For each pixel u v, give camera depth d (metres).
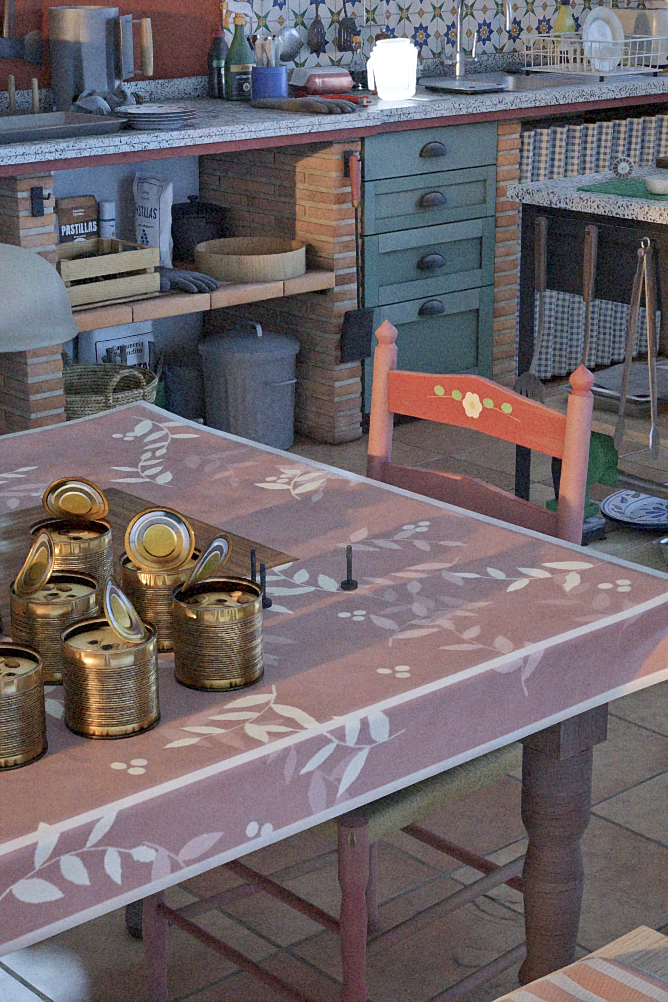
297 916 2.738
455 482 2.383
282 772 1.559
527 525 2.301
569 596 1.889
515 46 6.099
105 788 1.476
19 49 4.796
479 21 5.963
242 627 1.659
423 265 5.190
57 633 1.671
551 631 1.788
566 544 2.031
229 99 5.145
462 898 2.248
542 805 1.953
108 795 1.462
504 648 1.748
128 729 1.575
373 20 5.662
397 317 5.182
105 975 2.588
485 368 5.473
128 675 1.561
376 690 1.658
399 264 5.152
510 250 5.439
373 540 2.069
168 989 2.554
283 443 5.092
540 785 1.947
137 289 4.614
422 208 5.162
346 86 5.267
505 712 1.751
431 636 1.792
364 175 4.980
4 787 1.488
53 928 1.436
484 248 5.354
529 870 1.996
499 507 2.332
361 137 4.958
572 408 2.208
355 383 5.139
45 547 1.688
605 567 1.962
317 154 4.947
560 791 1.942
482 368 5.464
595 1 6.309
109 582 1.569
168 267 5.039
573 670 1.807
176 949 2.652
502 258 5.428
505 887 2.815
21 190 4.282
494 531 2.078
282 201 5.098
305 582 1.942
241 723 1.597
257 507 2.187
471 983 2.302
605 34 5.782
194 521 2.136
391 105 5.010
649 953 1.804
